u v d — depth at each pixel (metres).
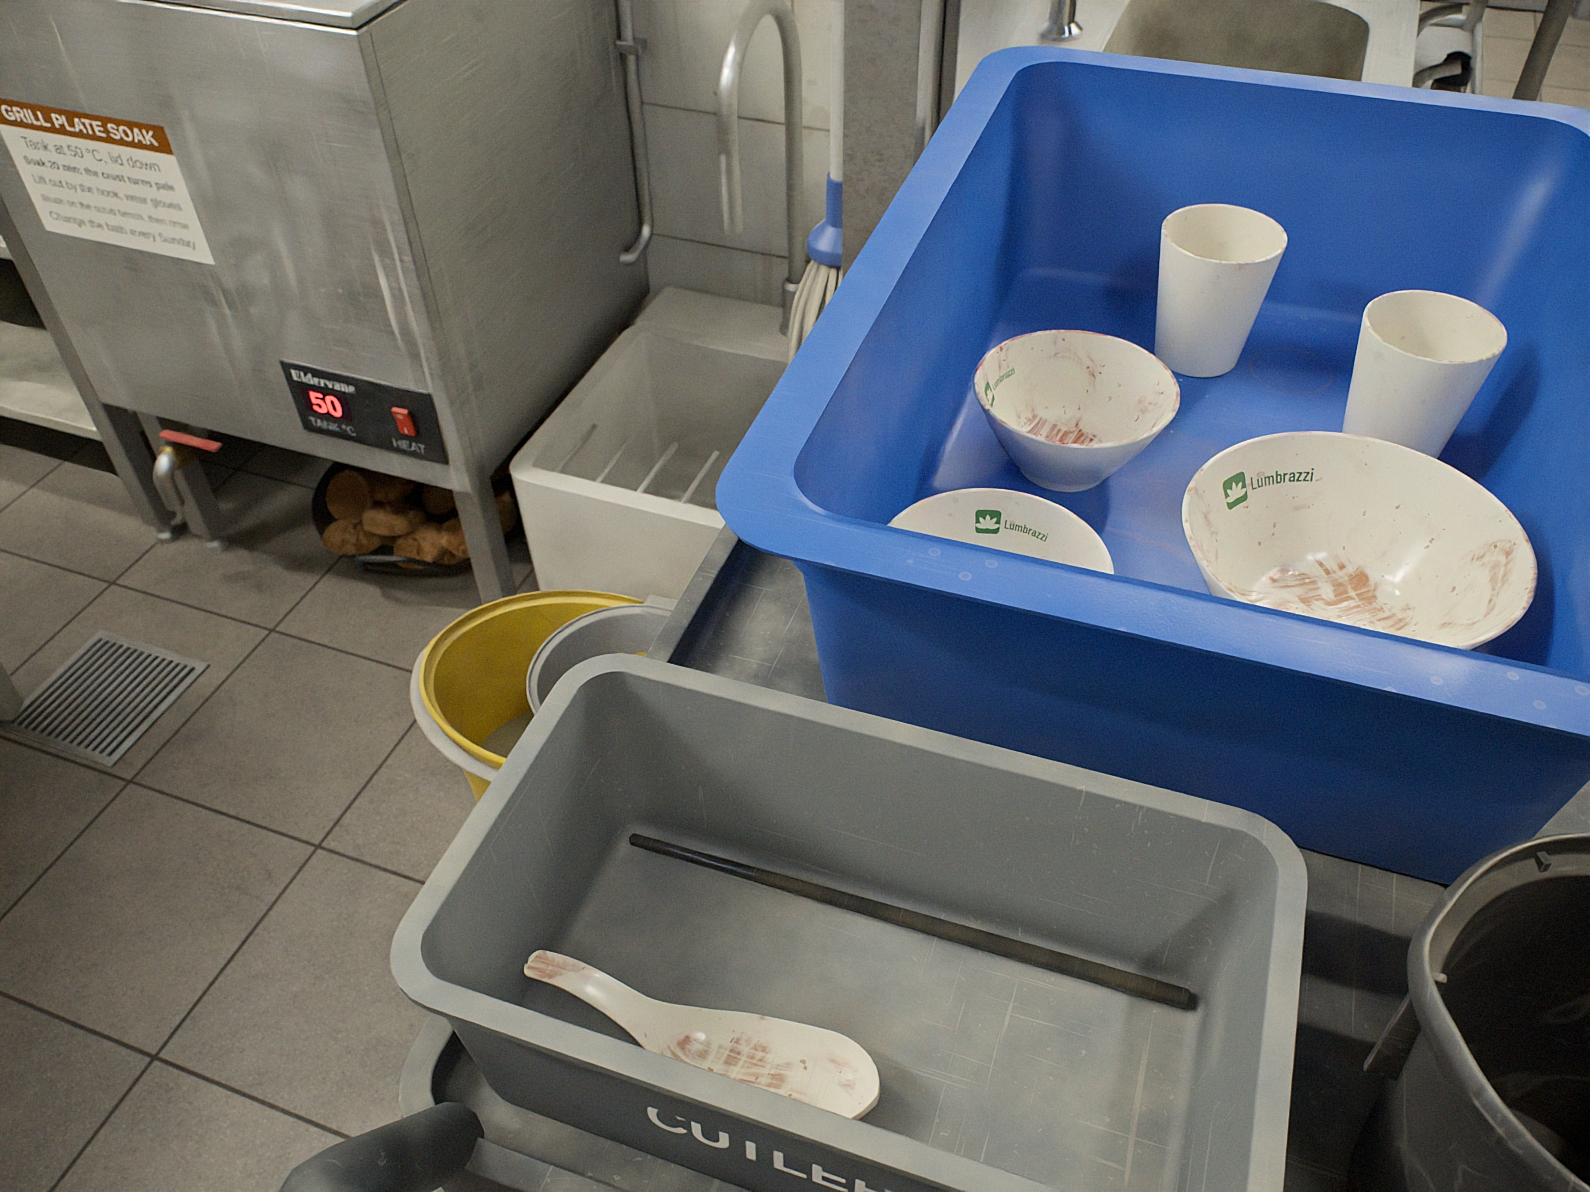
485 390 1.614
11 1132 1.366
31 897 1.576
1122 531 0.716
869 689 0.586
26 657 1.870
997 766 0.479
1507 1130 0.330
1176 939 0.505
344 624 1.909
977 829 0.504
